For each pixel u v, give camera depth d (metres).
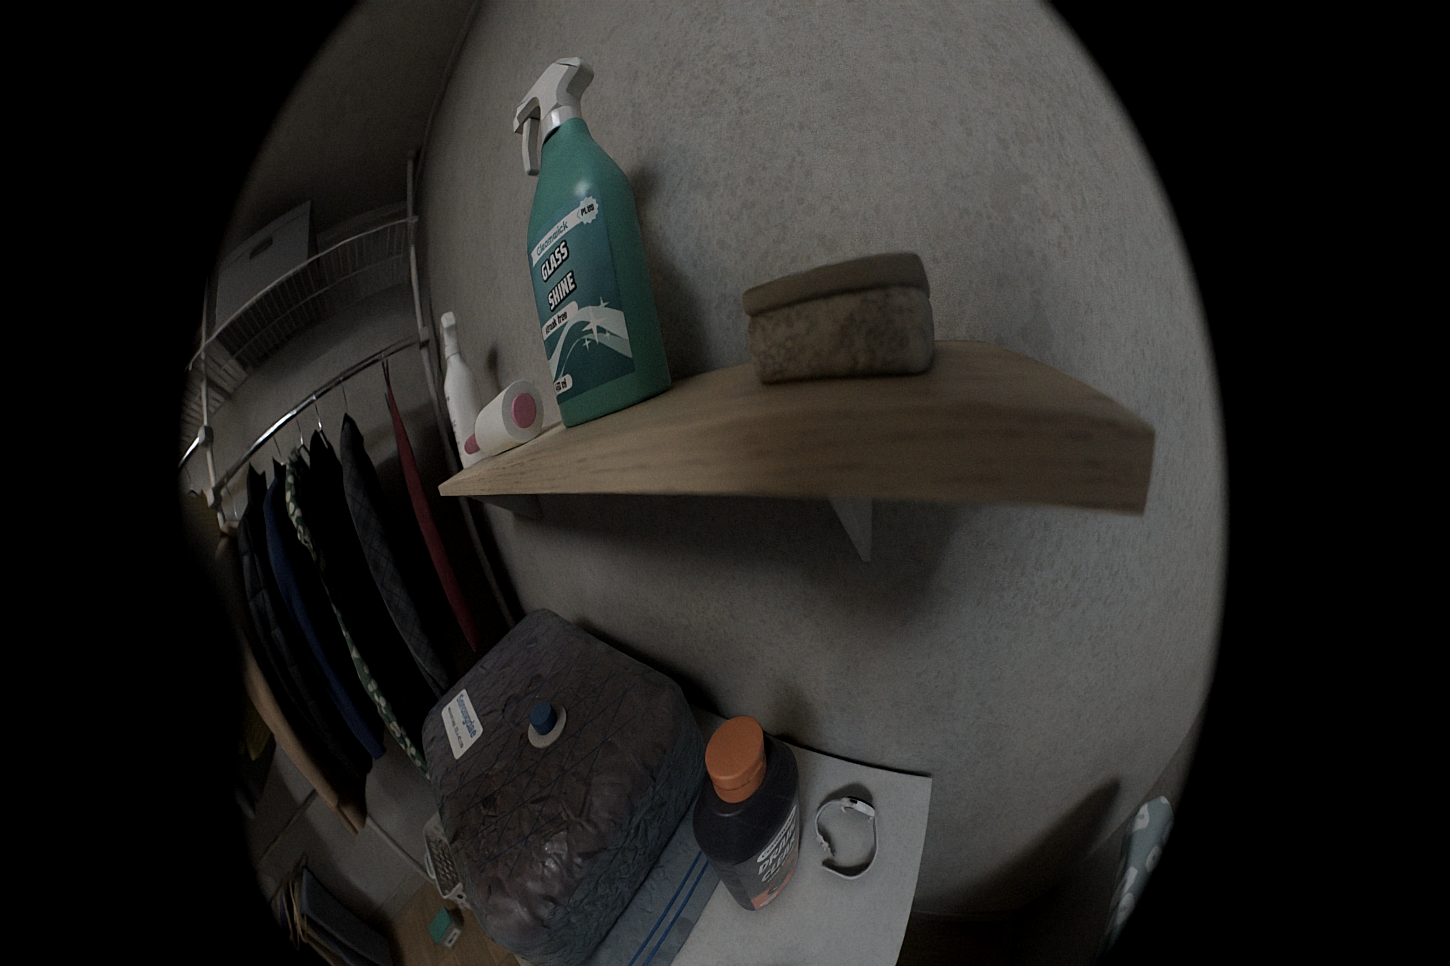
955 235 0.122
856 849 0.243
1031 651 0.165
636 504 0.402
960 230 0.118
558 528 0.571
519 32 0.170
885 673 0.278
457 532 1.057
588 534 0.506
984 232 0.107
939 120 0.088
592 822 0.235
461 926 0.521
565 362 0.183
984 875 0.262
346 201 0.304
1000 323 0.124
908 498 0.058
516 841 0.203
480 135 0.305
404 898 0.474
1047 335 0.100
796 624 0.324
